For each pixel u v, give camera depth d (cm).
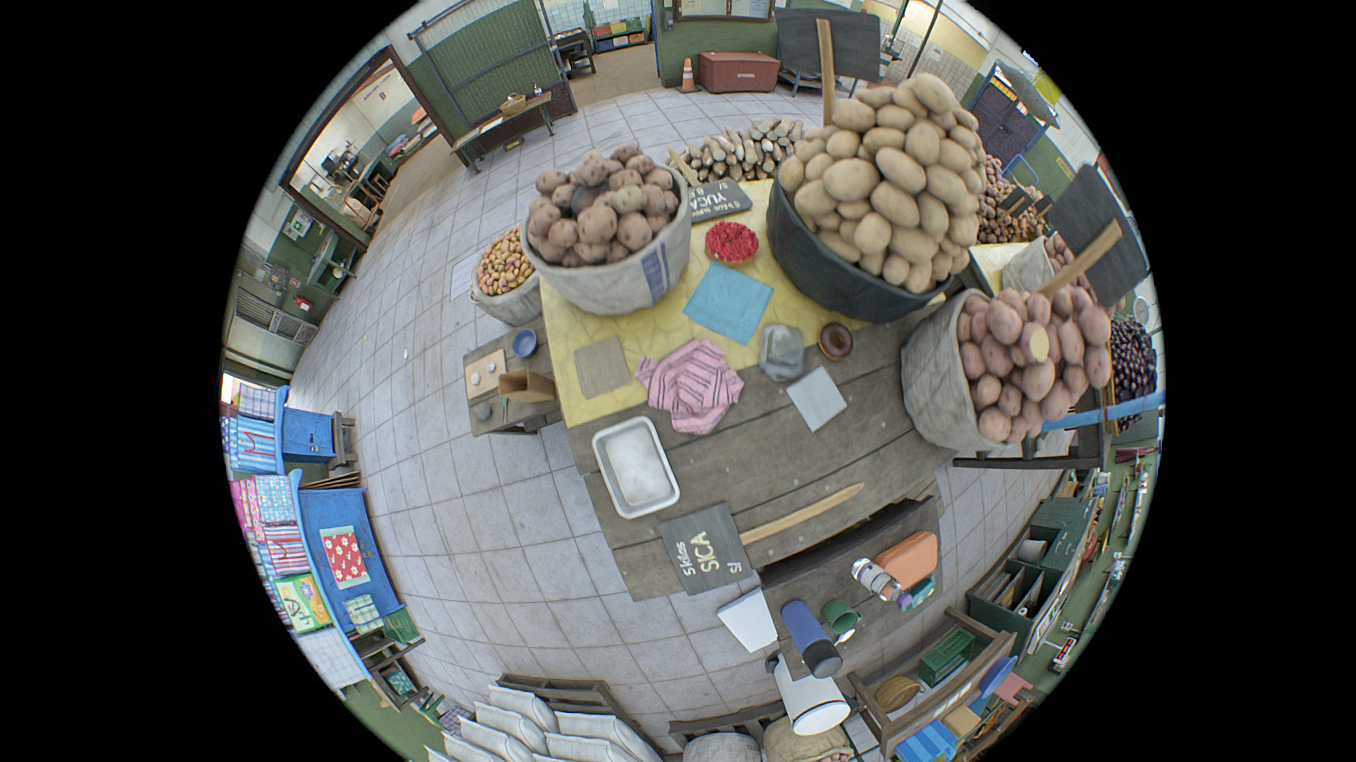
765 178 93.0
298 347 157.6
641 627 125.6
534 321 106.6
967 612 110.5
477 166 203.4
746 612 122.6
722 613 123.0
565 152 194.8
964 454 139.0
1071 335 17.3
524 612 125.5
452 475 142.6
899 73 243.5
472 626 119.7
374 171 185.4
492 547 134.1
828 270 56.1
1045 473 127.7
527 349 104.1
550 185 47.0
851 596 58.2
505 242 95.5
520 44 94.5
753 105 207.9
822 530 62.6
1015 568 93.6
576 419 68.6
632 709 109.0
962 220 33.8
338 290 183.1
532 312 110.0
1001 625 63.1
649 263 53.4
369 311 172.9
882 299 55.4
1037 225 77.4
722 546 61.3
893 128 28.8
